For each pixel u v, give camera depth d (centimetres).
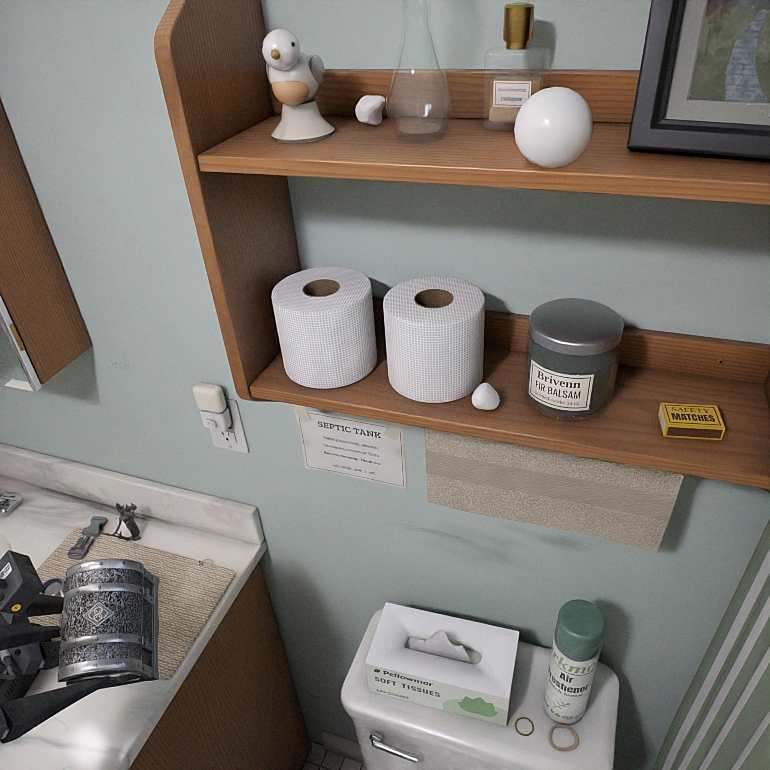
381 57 64.8
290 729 153.0
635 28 55.8
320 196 76.3
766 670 63.4
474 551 103.7
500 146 55.5
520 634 112.3
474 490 84.1
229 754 124.2
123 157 82.9
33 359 95.9
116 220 89.6
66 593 71.2
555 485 79.2
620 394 69.5
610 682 102.3
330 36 65.3
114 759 89.9
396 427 93.5
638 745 119.9
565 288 72.3
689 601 93.6
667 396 68.7
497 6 58.6
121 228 90.1
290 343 71.4
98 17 72.8
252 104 66.9
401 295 69.7
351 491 105.7
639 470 73.6
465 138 58.2
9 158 86.9
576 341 60.7
